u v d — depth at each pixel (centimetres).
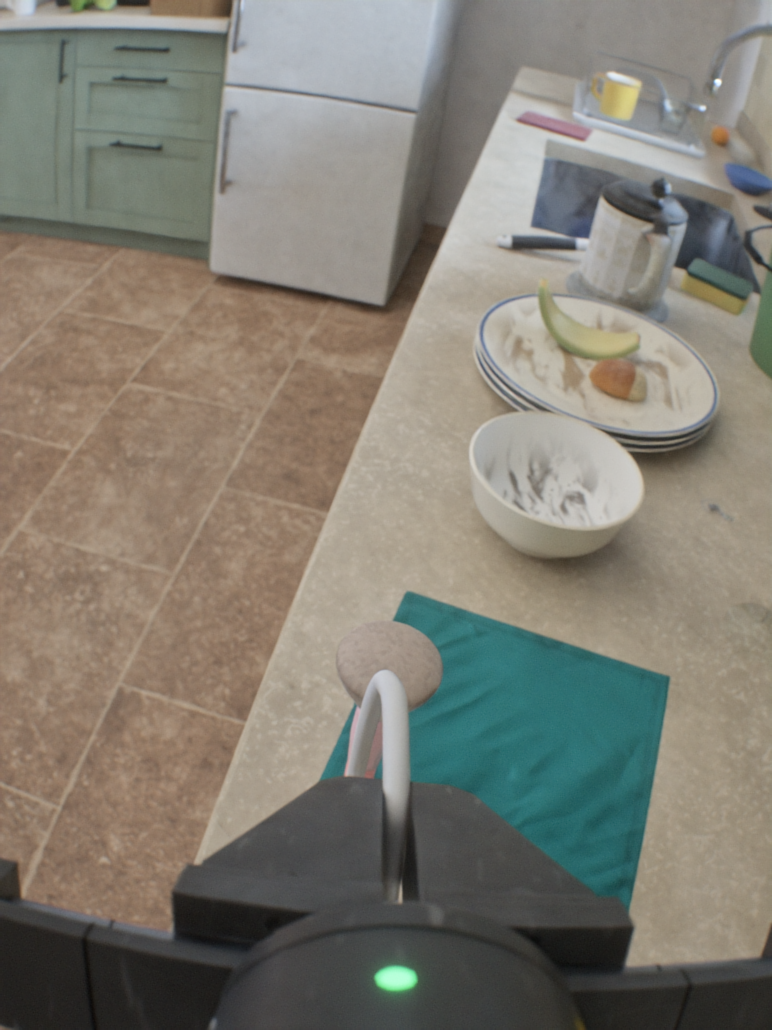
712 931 48.1
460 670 61.4
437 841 17.5
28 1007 11.4
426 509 73.4
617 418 83.0
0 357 233.0
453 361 91.2
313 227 259.9
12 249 283.3
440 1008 8.7
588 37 262.5
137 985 11.4
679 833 53.6
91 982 11.4
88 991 11.4
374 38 216.9
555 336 90.0
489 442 72.7
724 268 160.2
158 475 206.5
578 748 57.8
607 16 255.6
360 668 38.7
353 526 70.6
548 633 65.4
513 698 60.2
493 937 11.0
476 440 70.0
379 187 247.7
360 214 254.5
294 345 257.4
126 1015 11.5
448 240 114.2
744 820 54.8
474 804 19.9
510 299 94.8
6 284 264.2
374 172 244.8
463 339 94.9
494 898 13.7
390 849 20.0
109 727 153.5
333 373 249.3
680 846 52.8
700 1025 11.8
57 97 250.3
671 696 62.4
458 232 116.8
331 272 269.2
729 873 51.5
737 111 218.9
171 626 174.0
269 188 253.4
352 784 20.4
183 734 155.8
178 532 193.8
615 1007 11.7
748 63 210.6
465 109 289.6
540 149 154.5
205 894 12.6
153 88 245.4
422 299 100.3
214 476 209.4
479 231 118.3
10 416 214.1
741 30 116.0
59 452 206.8
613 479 73.1
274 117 237.6
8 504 190.7
